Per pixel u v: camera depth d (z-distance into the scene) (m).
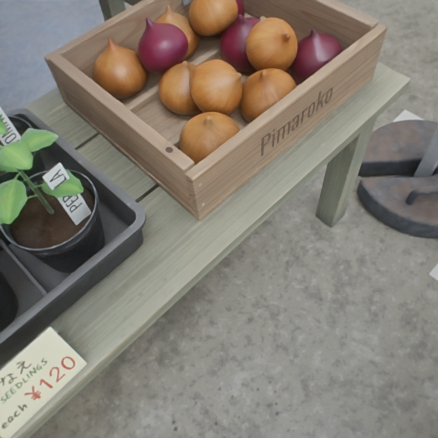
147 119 0.553
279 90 0.490
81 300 0.434
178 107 0.523
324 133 0.533
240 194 0.492
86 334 0.415
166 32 0.513
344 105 0.557
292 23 0.605
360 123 0.538
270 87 0.487
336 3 0.543
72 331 0.417
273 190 0.492
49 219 0.405
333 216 0.807
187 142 0.465
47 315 0.404
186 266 0.447
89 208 0.413
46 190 0.363
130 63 0.535
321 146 0.522
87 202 0.417
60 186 0.367
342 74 0.507
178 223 0.476
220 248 0.456
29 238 0.399
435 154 0.789
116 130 0.495
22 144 0.316
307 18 0.580
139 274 0.445
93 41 0.552
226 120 0.470
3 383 0.349
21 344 0.402
